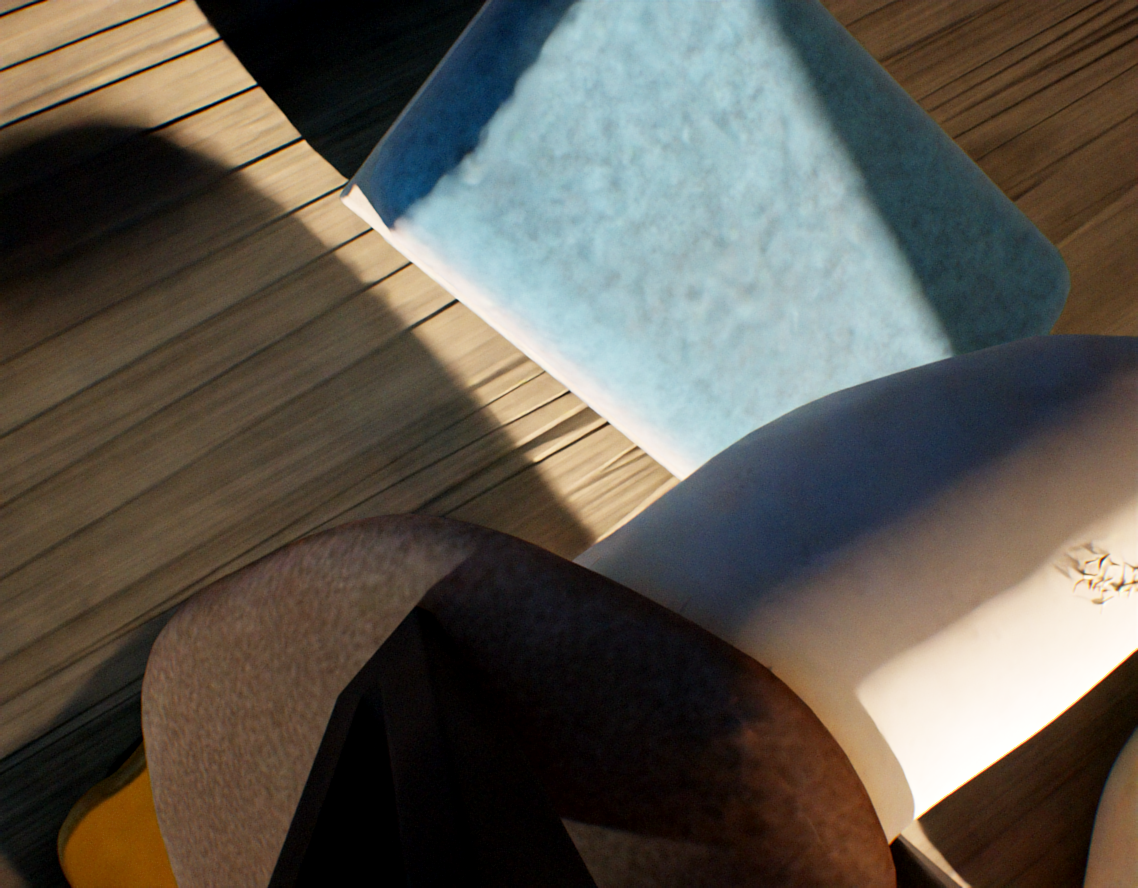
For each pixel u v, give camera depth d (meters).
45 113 0.190
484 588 0.107
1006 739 0.132
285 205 0.203
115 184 0.194
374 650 0.109
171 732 0.129
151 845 0.194
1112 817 0.255
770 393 0.206
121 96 0.193
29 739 0.196
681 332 0.200
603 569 0.125
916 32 0.240
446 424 0.215
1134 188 0.261
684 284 0.199
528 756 0.103
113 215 0.194
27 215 0.190
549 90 0.189
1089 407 0.137
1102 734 0.271
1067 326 0.258
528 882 0.073
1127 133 0.259
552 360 0.202
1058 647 0.129
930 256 0.214
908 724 0.122
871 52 0.237
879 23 0.237
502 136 0.187
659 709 0.100
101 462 0.197
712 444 0.205
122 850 0.192
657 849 0.100
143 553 0.200
